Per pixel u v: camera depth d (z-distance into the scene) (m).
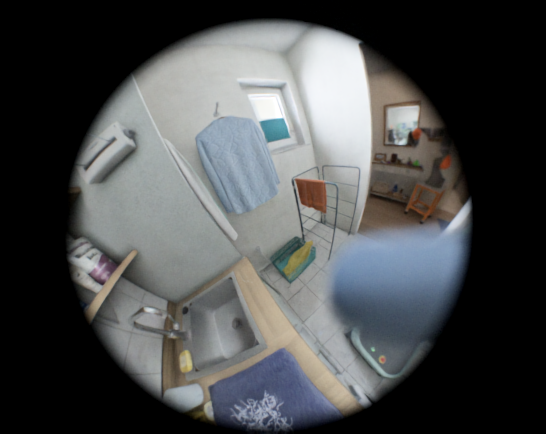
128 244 0.196
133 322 0.100
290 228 1.394
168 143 0.226
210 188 0.701
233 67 0.289
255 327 0.257
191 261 0.384
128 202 0.168
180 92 0.255
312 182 0.747
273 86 0.555
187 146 0.478
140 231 0.220
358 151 0.642
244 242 1.083
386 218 1.137
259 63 0.324
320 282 1.004
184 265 0.370
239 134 0.541
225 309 0.488
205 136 0.442
